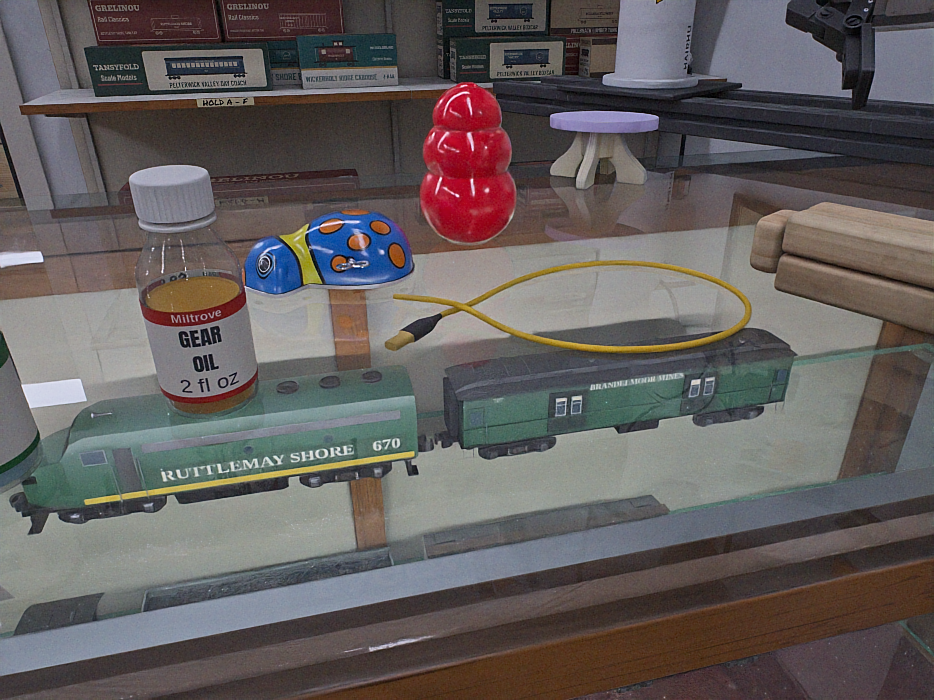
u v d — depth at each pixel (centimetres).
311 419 56.5
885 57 141.0
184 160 199.2
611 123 58.4
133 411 55.4
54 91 185.2
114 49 163.7
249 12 177.7
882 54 141.6
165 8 172.9
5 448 23.0
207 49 168.2
